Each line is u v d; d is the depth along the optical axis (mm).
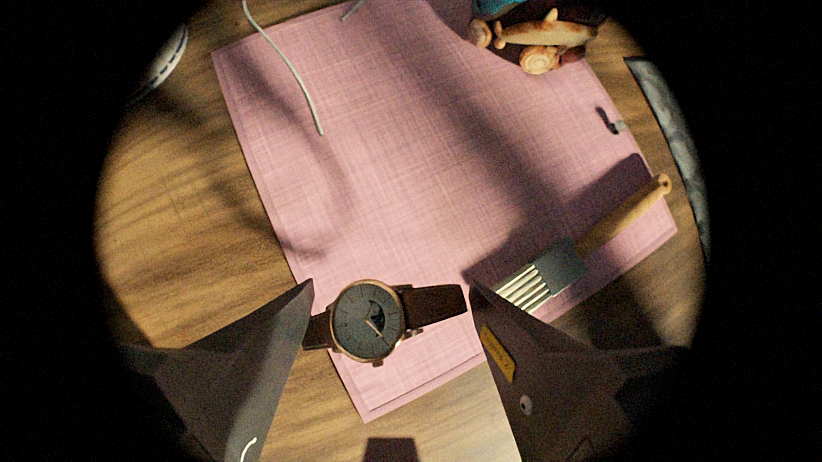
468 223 196
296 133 194
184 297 177
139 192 183
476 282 120
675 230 213
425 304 105
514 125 211
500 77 216
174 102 195
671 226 213
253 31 209
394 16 216
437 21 219
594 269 200
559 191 206
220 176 190
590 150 214
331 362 180
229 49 200
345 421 175
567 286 183
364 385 175
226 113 197
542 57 194
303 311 110
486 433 182
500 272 193
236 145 194
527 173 206
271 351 87
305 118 197
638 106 233
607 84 233
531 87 217
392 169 197
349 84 203
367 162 196
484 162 204
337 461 171
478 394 185
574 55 182
